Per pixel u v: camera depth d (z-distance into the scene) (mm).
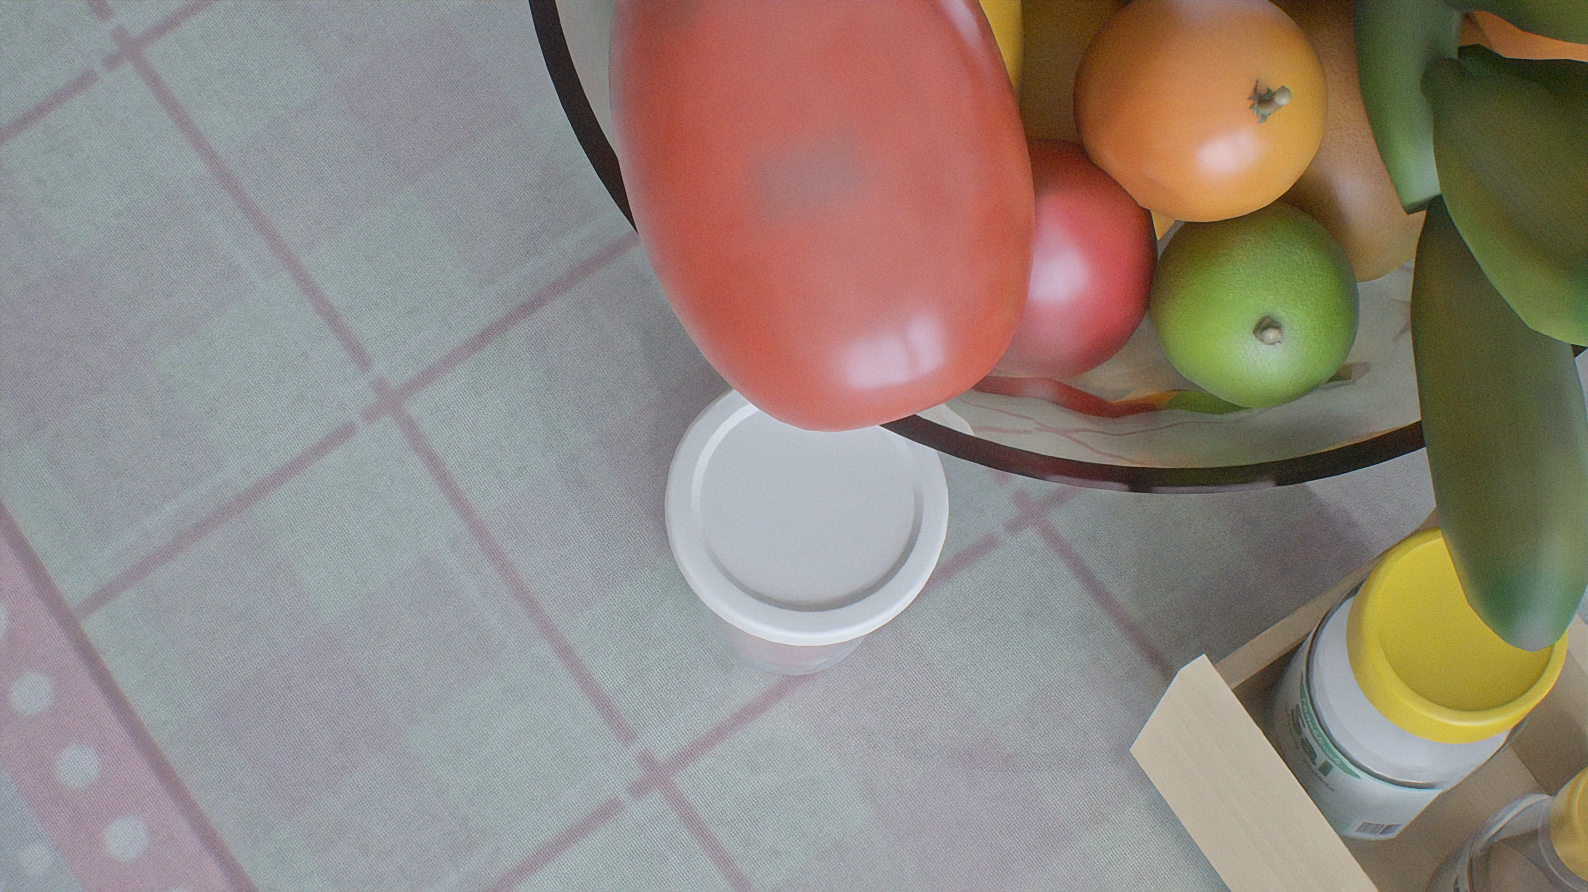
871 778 916
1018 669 927
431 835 905
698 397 946
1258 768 830
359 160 962
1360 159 829
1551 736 881
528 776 912
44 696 911
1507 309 784
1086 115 810
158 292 947
